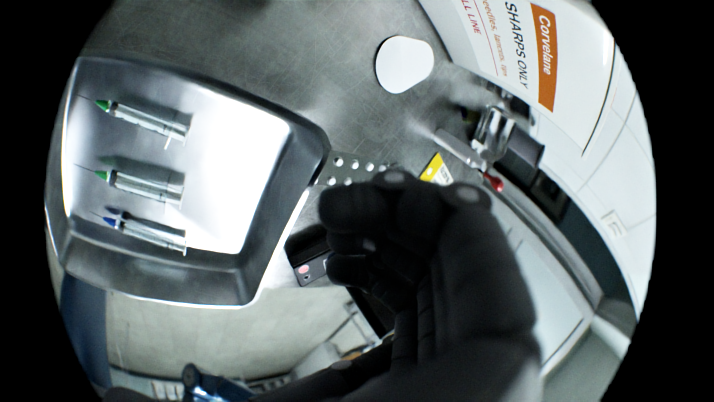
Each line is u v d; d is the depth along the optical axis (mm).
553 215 1169
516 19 66
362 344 5151
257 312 1708
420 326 90
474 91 258
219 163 140
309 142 147
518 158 1379
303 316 2214
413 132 240
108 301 599
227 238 181
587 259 993
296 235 233
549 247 989
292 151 163
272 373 3153
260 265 177
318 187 212
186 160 121
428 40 169
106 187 73
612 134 90
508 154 1451
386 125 212
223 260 191
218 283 178
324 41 129
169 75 78
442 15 129
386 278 131
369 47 149
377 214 78
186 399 293
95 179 60
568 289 764
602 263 790
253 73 118
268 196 178
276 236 163
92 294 175
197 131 115
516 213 1235
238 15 84
